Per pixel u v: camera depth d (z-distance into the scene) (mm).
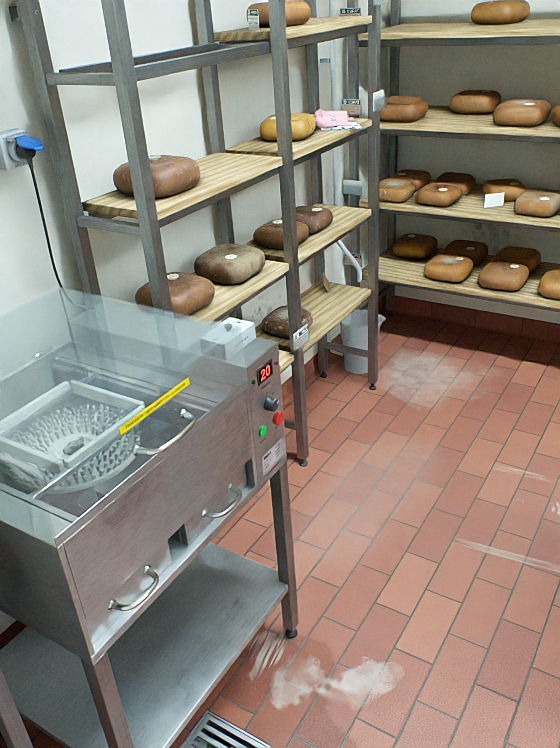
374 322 2934
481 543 2242
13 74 1580
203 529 1447
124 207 1691
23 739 1339
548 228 2725
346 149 3050
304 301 2792
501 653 1879
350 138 2459
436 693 1787
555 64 2849
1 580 1245
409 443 2741
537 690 1777
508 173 3150
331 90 2739
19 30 1569
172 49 1998
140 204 1598
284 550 1789
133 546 1224
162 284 1699
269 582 1862
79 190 1818
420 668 1854
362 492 2500
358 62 2816
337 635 1964
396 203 3010
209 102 2118
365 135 3180
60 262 1816
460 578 2119
